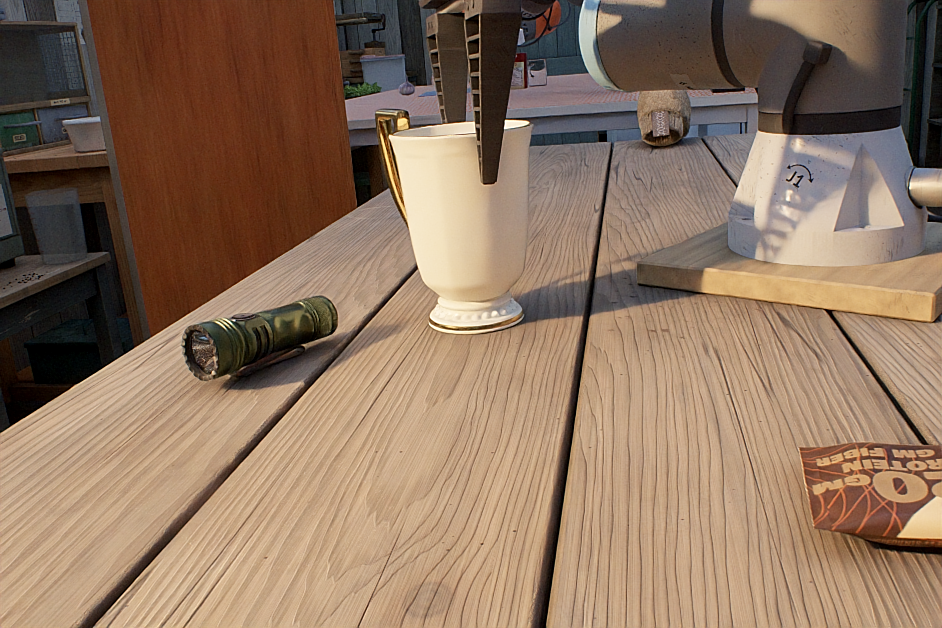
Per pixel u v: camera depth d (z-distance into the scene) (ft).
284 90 4.462
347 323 1.833
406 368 1.538
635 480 1.080
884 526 0.864
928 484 0.910
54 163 6.661
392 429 1.290
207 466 1.218
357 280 2.185
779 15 1.721
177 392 1.515
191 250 4.453
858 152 1.716
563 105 5.994
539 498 1.057
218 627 0.860
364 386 1.470
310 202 4.659
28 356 8.282
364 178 13.338
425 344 1.657
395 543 0.985
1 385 7.497
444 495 1.084
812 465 1.012
